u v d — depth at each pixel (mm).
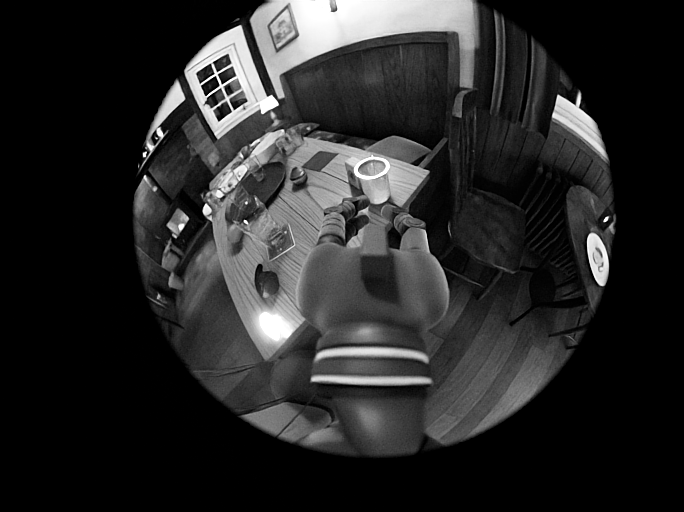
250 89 1351
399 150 833
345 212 193
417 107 811
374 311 72
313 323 85
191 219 1390
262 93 1484
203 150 1201
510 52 262
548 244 661
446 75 557
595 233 212
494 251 575
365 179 379
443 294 93
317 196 509
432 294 90
